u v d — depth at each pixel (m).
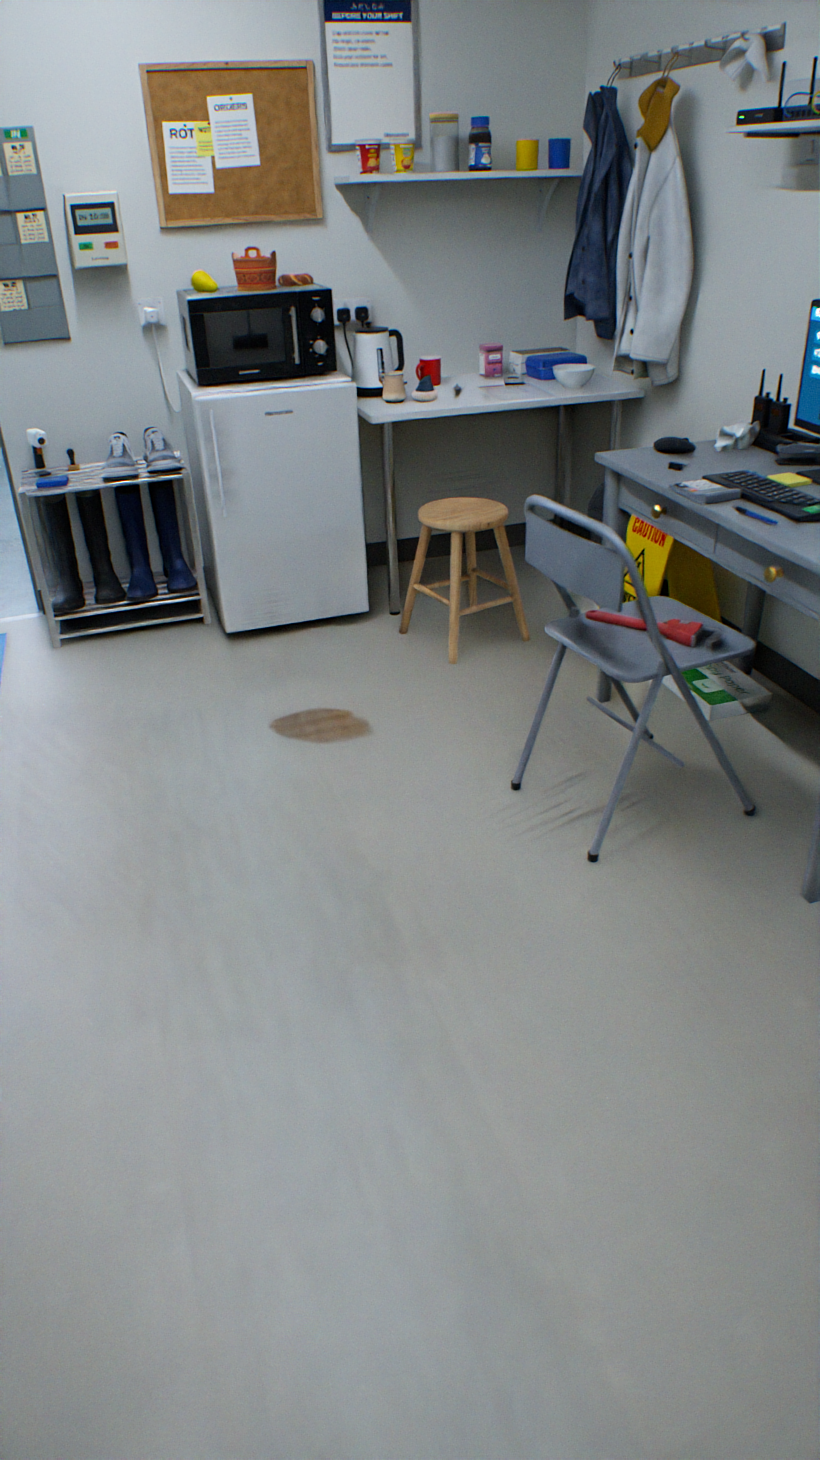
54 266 3.148
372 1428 1.240
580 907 2.132
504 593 3.723
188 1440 1.231
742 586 3.087
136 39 2.930
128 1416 1.258
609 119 3.123
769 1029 1.809
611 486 2.605
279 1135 1.645
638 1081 1.718
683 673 2.977
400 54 3.164
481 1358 1.314
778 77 2.477
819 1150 1.577
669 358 3.113
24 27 2.828
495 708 2.932
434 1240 1.470
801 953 1.981
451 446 3.887
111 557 3.686
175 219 3.194
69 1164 1.604
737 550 2.140
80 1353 1.332
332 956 2.025
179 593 3.539
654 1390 1.267
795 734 2.741
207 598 3.785
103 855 2.356
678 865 2.247
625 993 1.905
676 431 3.278
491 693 3.017
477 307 3.654
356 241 3.413
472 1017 1.865
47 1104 1.713
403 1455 1.210
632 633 2.274
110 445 3.302
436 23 3.154
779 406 2.529
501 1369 1.300
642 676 2.084
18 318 3.189
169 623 3.584
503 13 3.197
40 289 3.180
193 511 3.354
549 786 2.554
